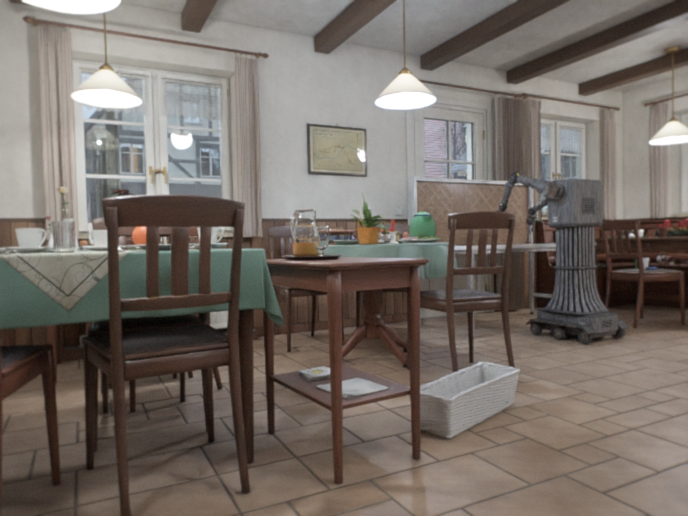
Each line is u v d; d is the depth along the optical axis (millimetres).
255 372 3070
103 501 1546
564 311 3832
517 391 2577
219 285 1673
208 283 1541
